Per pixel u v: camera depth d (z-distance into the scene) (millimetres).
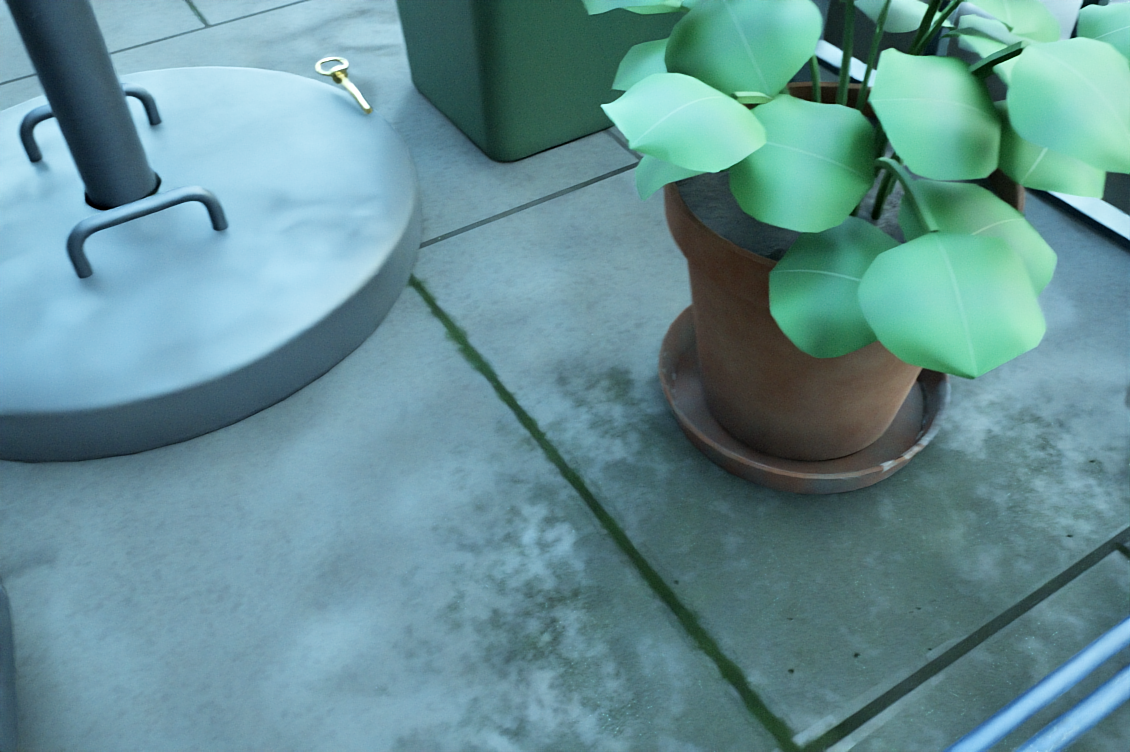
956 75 463
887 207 569
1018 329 413
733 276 532
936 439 669
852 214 551
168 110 875
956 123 445
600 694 546
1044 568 595
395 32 1107
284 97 888
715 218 570
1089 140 410
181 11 1161
